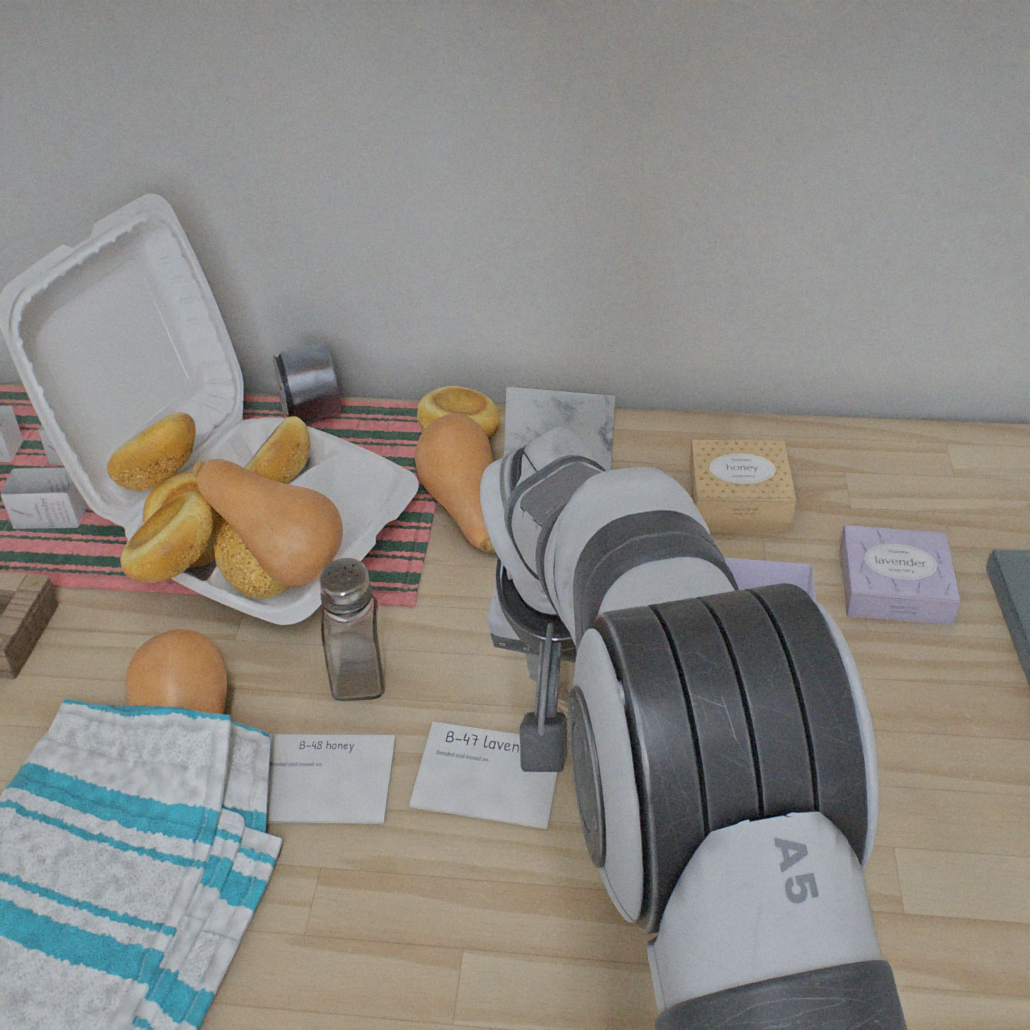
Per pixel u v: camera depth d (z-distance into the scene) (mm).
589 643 285
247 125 955
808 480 984
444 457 927
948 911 697
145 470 879
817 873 252
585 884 717
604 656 274
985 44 859
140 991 657
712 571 323
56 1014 649
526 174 955
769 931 247
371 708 821
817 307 1000
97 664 858
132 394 946
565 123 927
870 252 965
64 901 700
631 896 268
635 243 982
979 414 1046
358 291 1037
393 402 1076
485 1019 658
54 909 696
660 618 282
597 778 270
